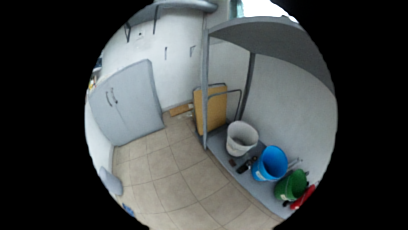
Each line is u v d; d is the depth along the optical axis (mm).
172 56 782
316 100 139
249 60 443
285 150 411
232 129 578
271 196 213
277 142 482
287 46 93
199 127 765
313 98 159
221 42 643
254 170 367
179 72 990
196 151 692
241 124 571
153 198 248
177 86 1099
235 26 115
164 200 271
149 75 483
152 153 592
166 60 768
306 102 217
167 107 1167
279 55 214
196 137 825
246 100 653
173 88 1076
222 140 644
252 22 71
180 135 828
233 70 657
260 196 244
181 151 674
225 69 732
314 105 161
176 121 1004
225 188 421
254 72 494
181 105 1298
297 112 295
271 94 446
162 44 585
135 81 397
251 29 106
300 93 243
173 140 764
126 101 407
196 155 658
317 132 146
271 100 461
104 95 185
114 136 379
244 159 498
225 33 179
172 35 569
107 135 290
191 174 509
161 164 528
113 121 343
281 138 444
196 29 660
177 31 559
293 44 60
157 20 265
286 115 380
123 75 284
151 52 566
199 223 159
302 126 269
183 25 526
